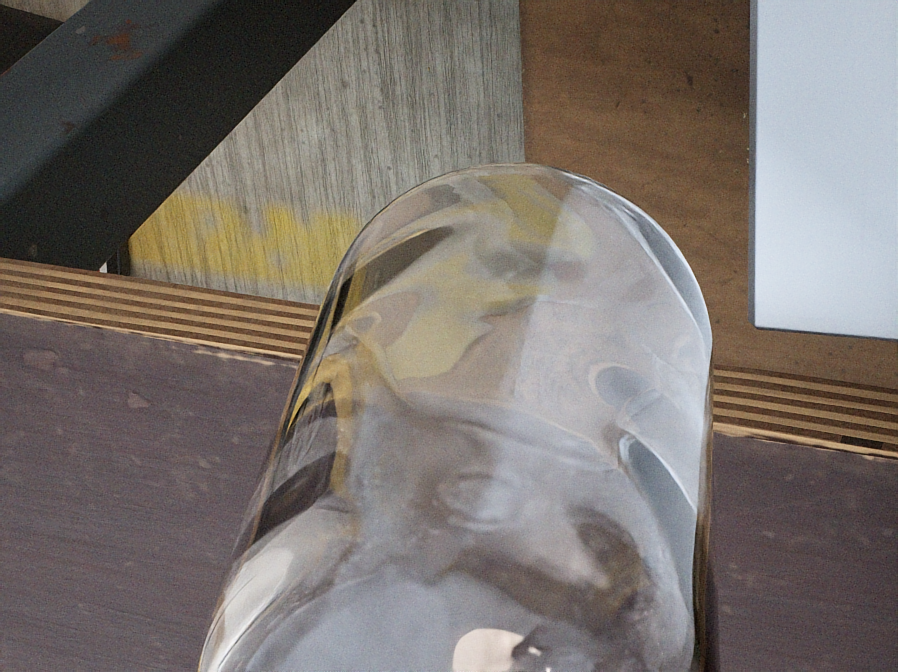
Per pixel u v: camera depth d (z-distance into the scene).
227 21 0.469
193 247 1.330
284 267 1.306
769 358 0.878
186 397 0.300
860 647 0.276
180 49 0.449
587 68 0.805
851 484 0.254
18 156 0.403
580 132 0.830
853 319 0.252
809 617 0.276
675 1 0.764
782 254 0.249
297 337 0.287
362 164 1.209
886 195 0.236
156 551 0.335
